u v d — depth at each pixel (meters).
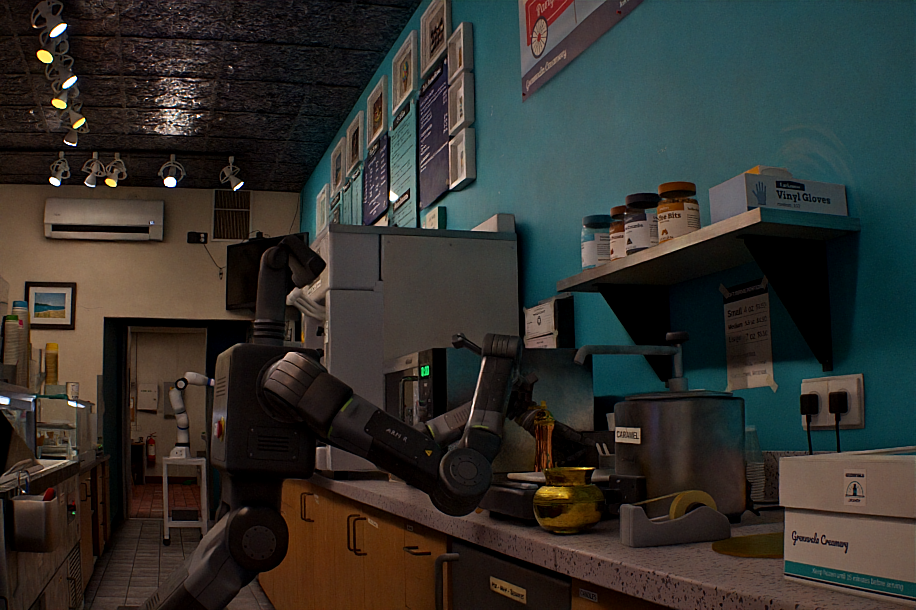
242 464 1.653
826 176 1.665
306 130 6.641
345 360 2.938
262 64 5.339
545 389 2.330
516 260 3.149
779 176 1.623
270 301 1.832
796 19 1.733
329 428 1.579
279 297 1.839
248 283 7.910
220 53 5.113
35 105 5.726
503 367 1.727
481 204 3.608
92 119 6.123
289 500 4.121
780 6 1.783
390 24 4.838
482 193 3.599
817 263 1.672
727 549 1.110
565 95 2.857
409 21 4.768
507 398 1.714
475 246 3.111
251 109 6.135
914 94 1.416
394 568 2.257
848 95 1.591
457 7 3.960
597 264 2.226
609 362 2.549
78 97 5.659
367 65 5.426
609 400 2.541
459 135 3.746
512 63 3.306
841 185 1.604
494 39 3.494
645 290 2.241
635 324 2.222
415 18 4.650
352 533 2.755
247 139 6.772
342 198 6.266
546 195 2.997
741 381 1.938
